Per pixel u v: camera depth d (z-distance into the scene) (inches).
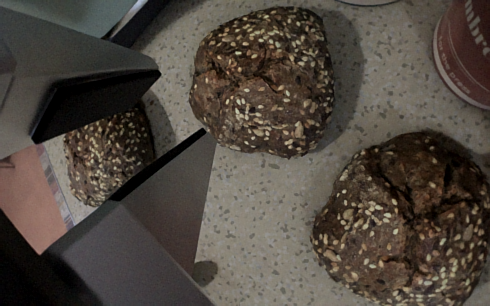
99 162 7.87
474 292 5.72
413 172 5.42
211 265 8.13
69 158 8.57
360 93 6.87
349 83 6.97
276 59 6.07
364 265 5.59
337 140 7.03
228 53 6.34
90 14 7.08
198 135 2.58
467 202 4.75
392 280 5.22
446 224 4.69
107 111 2.39
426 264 4.78
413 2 6.43
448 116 6.12
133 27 8.53
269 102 6.30
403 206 5.18
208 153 2.46
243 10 8.05
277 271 7.45
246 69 6.16
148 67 2.42
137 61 2.30
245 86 6.22
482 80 4.68
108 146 7.80
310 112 6.28
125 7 7.59
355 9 6.94
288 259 7.36
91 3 6.77
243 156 7.89
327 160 7.10
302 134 6.36
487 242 4.76
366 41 6.84
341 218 6.17
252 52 6.13
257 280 7.63
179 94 8.70
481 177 5.15
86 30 7.57
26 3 5.68
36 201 64.12
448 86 5.99
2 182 71.04
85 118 2.13
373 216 5.48
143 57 2.44
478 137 5.86
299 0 7.47
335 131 7.06
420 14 6.37
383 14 6.69
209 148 2.54
